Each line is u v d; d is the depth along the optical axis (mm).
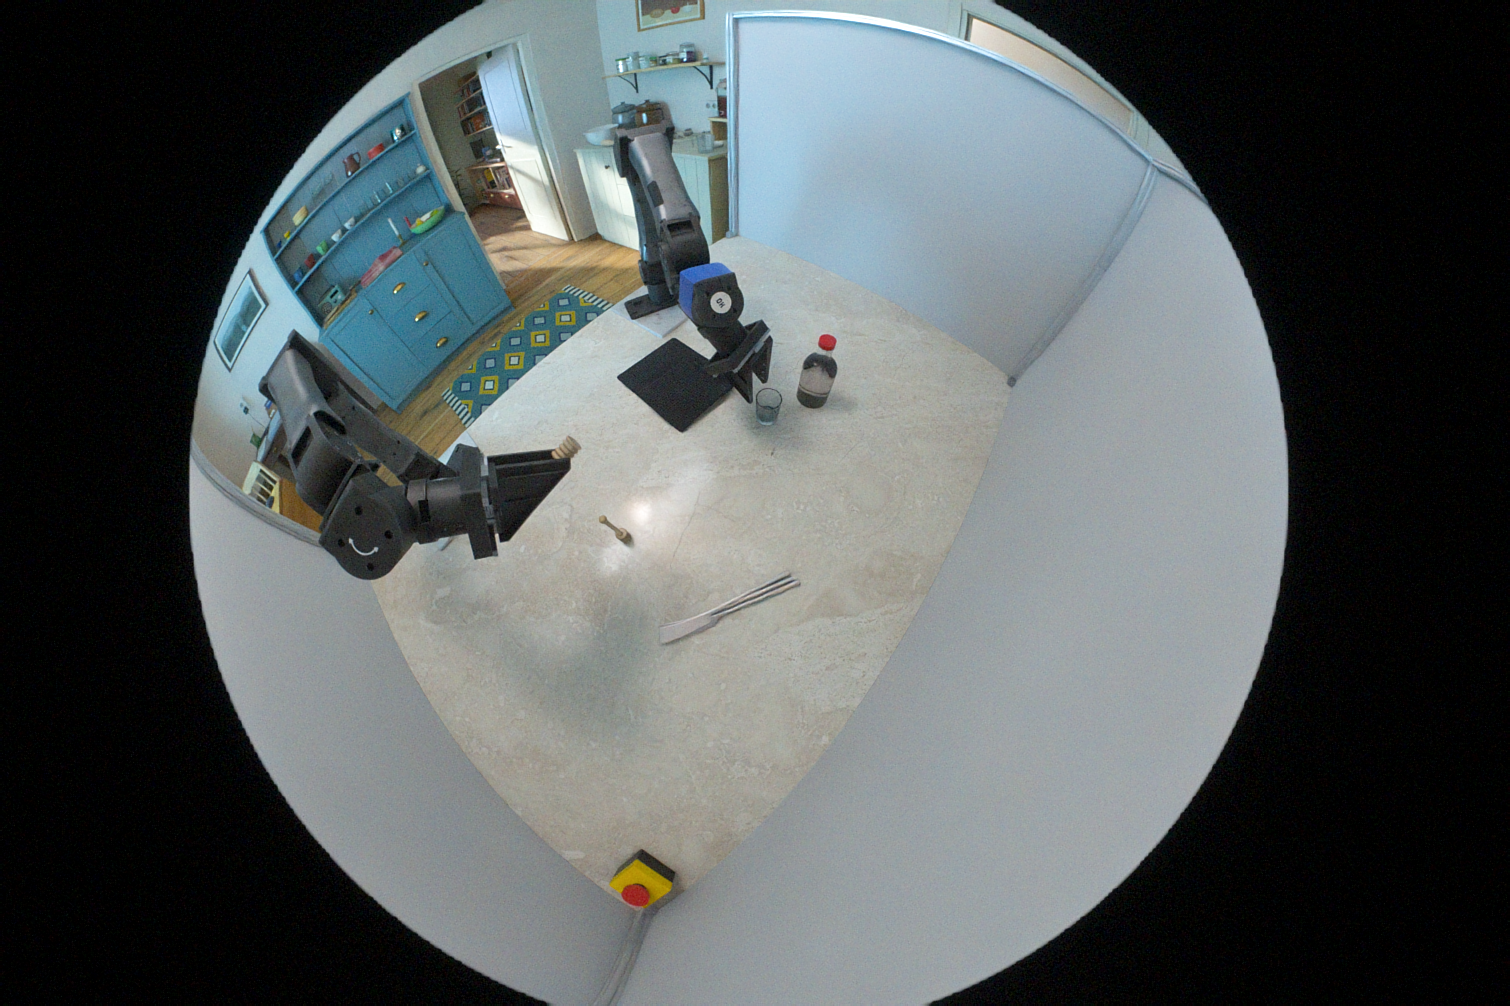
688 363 690
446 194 1331
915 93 341
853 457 612
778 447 619
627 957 162
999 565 355
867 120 452
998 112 274
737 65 448
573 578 522
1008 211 432
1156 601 113
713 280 365
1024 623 247
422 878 105
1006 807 123
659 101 1520
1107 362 294
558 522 561
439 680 435
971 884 88
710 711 445
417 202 1186
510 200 2905
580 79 1303
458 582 511
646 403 660
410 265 1258
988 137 334
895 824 194
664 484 590
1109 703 109
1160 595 112
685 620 495
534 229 2702
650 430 635
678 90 1390
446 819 234
